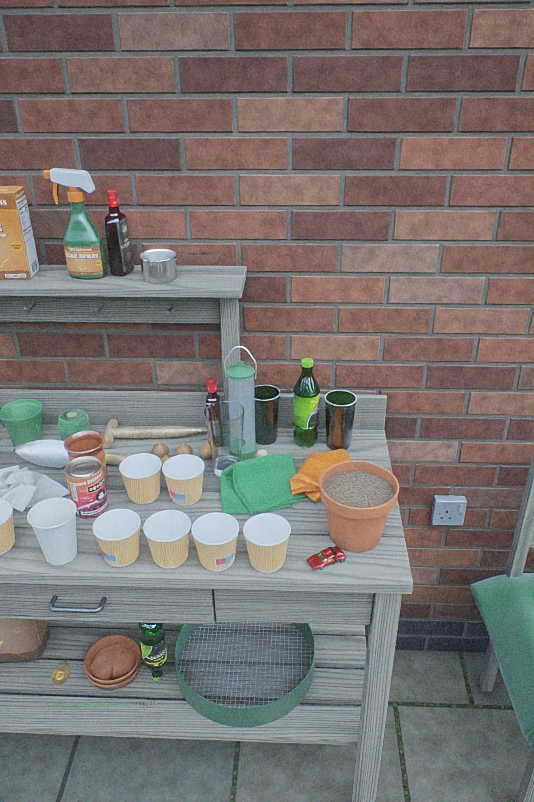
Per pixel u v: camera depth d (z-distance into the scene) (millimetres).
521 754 1866
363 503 1267
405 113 1345
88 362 1671
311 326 1593
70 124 1385
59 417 1621
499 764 1842
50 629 1905
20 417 1669
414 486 1826
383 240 1484
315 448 1619
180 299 1521
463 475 1796
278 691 1726
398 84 1319
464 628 2105
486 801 1757
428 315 1566
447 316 1565
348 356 1630
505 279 1513
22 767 1846
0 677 1770
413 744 1894
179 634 1800
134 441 1652
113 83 1340
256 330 1605
